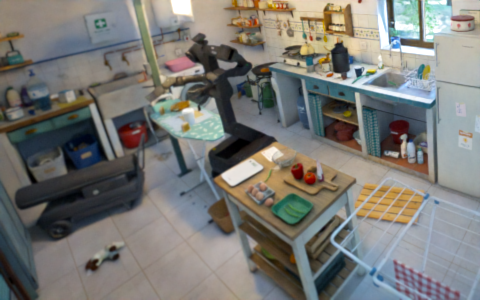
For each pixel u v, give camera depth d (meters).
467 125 2.449
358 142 3.447
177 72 3.885
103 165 2.474
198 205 2.610
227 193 1.698
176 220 2.427
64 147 3.175
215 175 2.914
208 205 2.614
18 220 2.001
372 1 3.466
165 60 4.157
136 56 3.824
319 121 3.576
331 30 3.817
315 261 1.617
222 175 1.795
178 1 2.394
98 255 1.983
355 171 3.080
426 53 3.254
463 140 2.502
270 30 4.664
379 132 3.434
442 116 2.559
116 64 3.622
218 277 1.929
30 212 2.442
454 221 2.374
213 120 2.484
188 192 2.778
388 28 3.651
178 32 4.221
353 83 3.126
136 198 2.677
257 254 1.960
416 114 3.512
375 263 2.040
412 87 2.954
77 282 1.828
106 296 1.749
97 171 2.424
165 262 2.025
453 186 2.675
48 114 2.677
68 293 1.748
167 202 2.637
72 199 2.285
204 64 2.628
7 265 1.542
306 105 3.612
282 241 1.753
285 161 1.962
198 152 3.457
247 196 1.639
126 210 2.520
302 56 3.734
